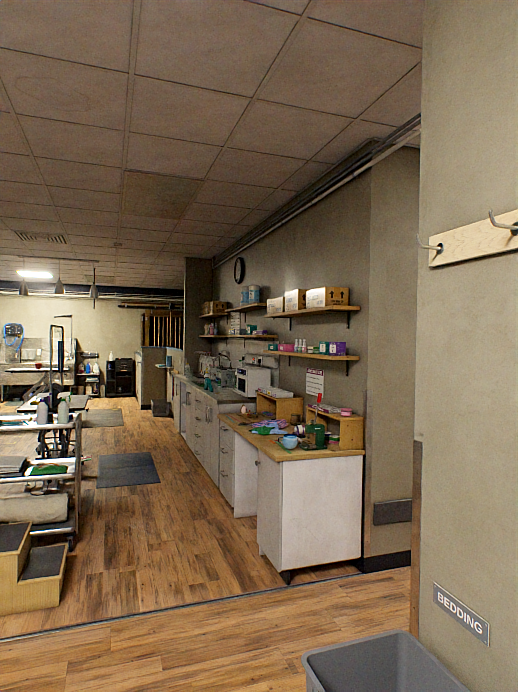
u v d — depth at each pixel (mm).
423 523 1343
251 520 3510
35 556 2563
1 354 9626
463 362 1196
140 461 5090
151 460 5138
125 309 10836
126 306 10759
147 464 4975
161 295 11072
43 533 2903
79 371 10313
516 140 1045
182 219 4568
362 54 1895
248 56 1920
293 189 3619
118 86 2165
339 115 2411
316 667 1258
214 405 4119
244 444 3564
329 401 3182
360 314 2796
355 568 2796
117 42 1841
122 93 2226
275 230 4254
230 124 2533
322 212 3310
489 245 1094
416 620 1368
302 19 1685
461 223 1207
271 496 2684
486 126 1129
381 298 2734
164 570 2739
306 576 2693
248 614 2315
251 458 3586
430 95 1328
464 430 1191
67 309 10412
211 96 2242
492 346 1106
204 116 2446
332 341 3146
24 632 2149
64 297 10345
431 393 1314
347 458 2696
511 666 1047
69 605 2369
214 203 4027
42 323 10246
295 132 2620
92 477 4520
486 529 1119
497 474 1089
